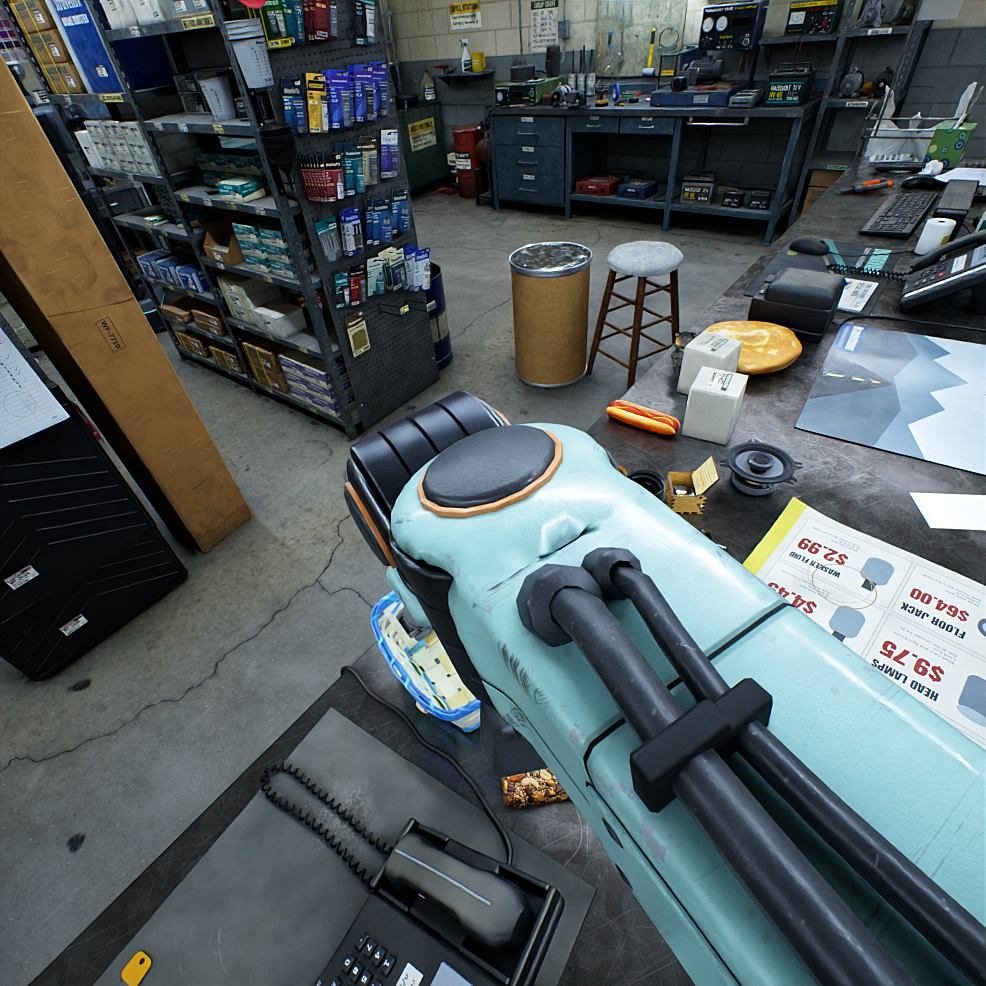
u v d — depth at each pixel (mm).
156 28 1960
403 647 715
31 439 1580
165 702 1832
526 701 86
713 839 54
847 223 1780
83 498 1750
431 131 6198
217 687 1857
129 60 2358
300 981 495
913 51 3432
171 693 1856
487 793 602
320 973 498
